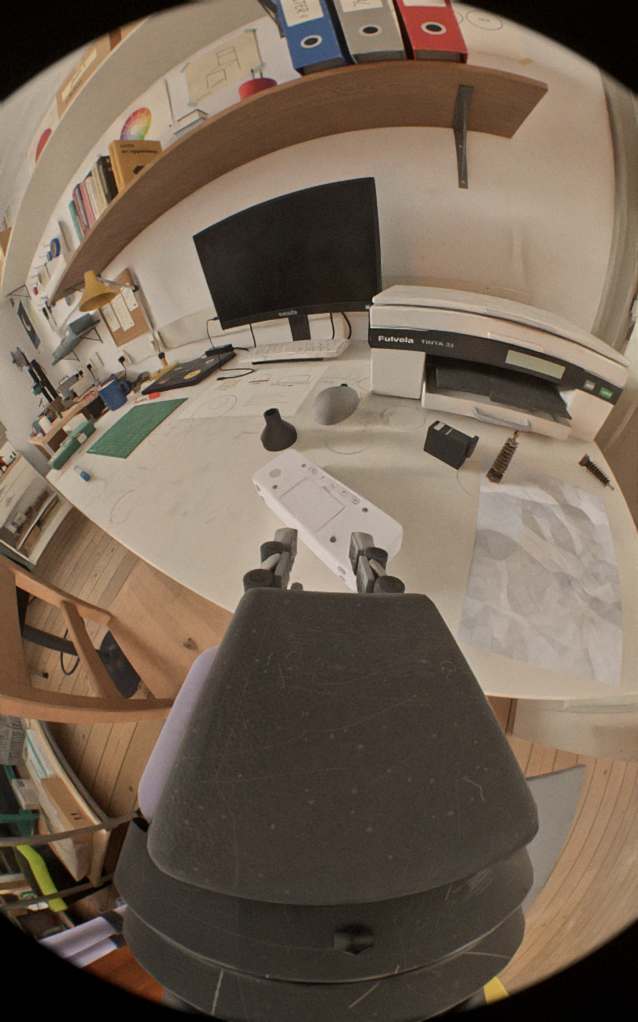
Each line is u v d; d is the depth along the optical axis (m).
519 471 0.226
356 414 0.330
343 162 0.206
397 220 0.306
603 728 0.160
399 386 0.324
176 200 0.280
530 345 0.187
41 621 0.893
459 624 0.150
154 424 0.438
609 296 0.173
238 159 0.188
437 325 0.233
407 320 0.243
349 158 0.194
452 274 0.367
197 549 0.224
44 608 0.957
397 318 0.246
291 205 0.256
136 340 0.779
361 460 0.268
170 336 0.734
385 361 0.301
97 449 0.448
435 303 0.215
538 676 0.111
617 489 0.182
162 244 0.421
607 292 0.171
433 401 0.283
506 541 0.181
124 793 0.373
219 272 0.405
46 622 0.890
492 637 0.138
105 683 0.249
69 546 1.286
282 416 0.355
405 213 0.286
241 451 0.314
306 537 0.194
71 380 1.004
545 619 0.133
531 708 0.436
